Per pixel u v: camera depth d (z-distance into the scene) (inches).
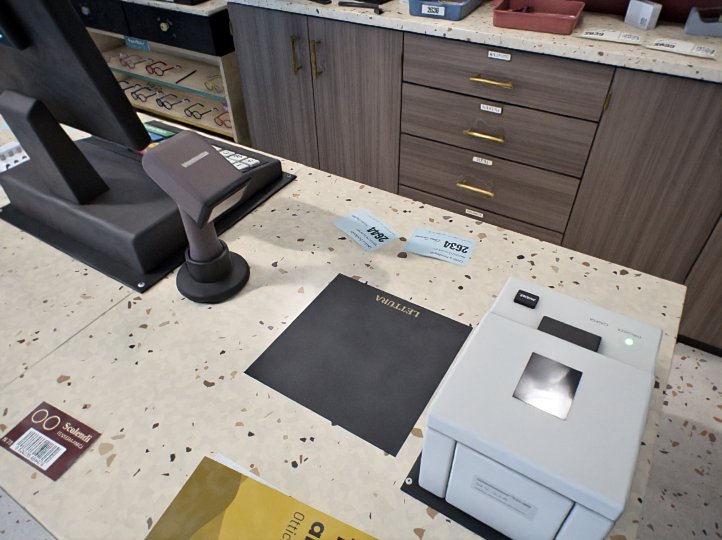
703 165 52.26
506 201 67.29
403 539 16.60
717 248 56.29
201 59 100.94
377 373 21.58
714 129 49.91
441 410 14.71
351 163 78.14
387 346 22.68
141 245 25.43
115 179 28.99
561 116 57.12
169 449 19.16
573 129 57.20
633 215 59.21
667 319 23.60
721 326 61.31
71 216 27.06
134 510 17.47
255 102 81.62
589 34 53.60
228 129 93.44
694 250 57.78
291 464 18.61
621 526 16.77
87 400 20.87
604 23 57.45
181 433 19.65
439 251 27.47
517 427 14.25
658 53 49.89
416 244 28.06
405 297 25.02
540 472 13.43
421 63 62.42
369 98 69.47
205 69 98.17
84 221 26.55
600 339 16.78
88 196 27.21
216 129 93.77
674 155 53.18
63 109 24.36
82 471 18.57
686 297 61.56
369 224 29.43
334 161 79.82
